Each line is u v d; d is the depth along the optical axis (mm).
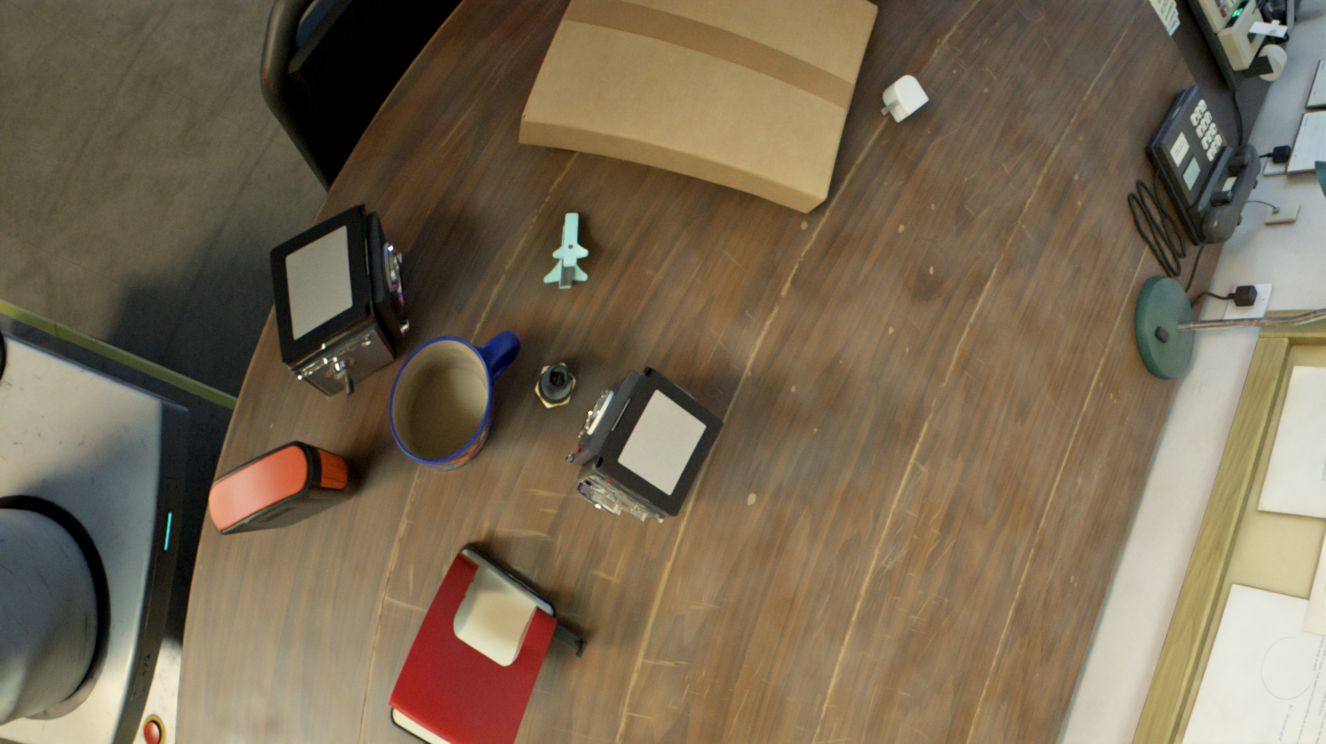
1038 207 688
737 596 555
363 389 221
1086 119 691
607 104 265
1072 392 840
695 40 287
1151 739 922
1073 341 812
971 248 637
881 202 531
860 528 645
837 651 665
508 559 371
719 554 528
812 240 493
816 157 423
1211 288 1069
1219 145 861
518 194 266
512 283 297
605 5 209
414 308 235
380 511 266
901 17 444
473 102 188
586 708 458
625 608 468
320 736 253
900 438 651
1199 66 875
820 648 646
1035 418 800
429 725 272
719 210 412
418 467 285
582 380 378
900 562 700
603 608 451
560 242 316
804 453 567
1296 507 872
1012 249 681
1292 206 981
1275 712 837
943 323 644
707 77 314
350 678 272
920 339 629
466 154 210
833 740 690
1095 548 976
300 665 228
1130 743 986
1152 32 714
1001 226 657
